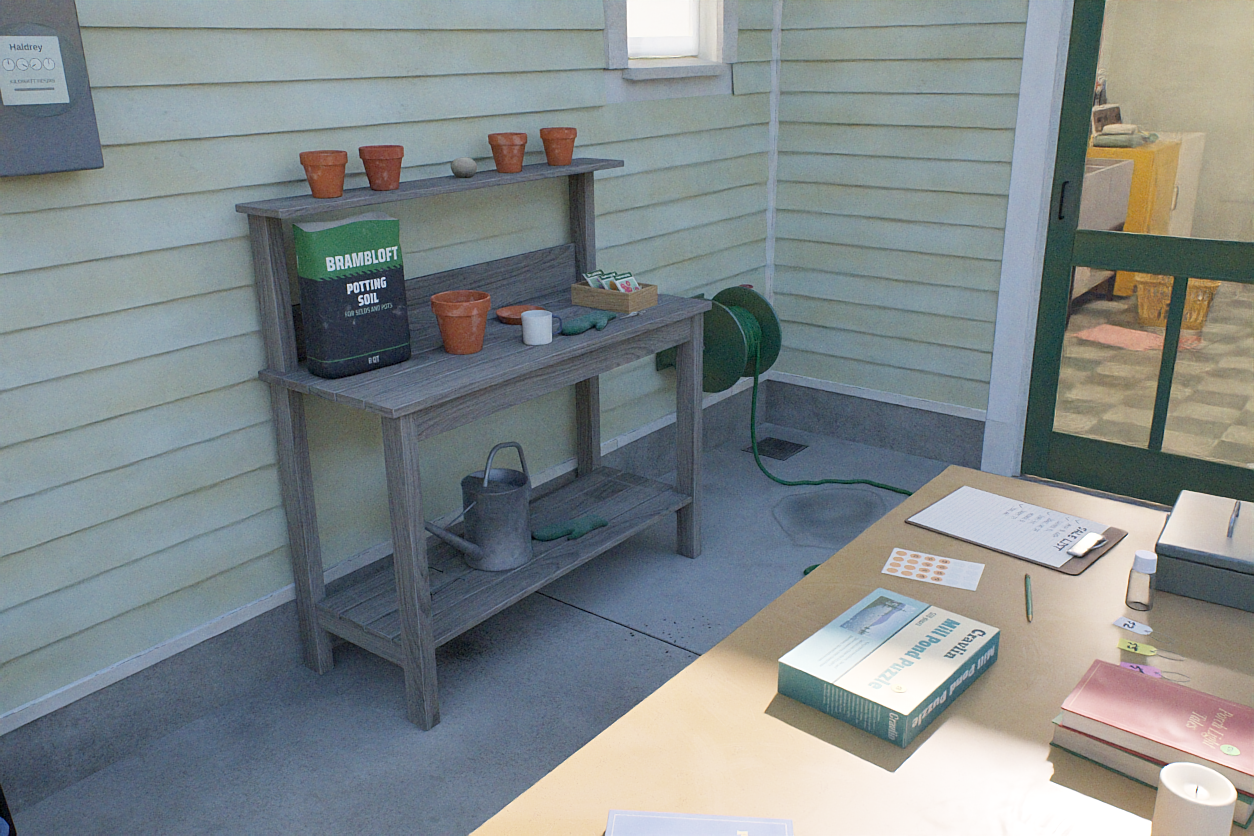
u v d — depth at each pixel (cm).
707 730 139.0
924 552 186.2
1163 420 373.4
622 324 300.1
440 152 298.8
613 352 296.1
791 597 171.8
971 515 199.3
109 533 244.1
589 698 275.3
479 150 310.0
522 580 289.4
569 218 346.1
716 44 394.6
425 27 286.5
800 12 413.9
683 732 138.7
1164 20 343.1
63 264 225.6
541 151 331.6
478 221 315.3
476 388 252.5
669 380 408.7
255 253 254.5
